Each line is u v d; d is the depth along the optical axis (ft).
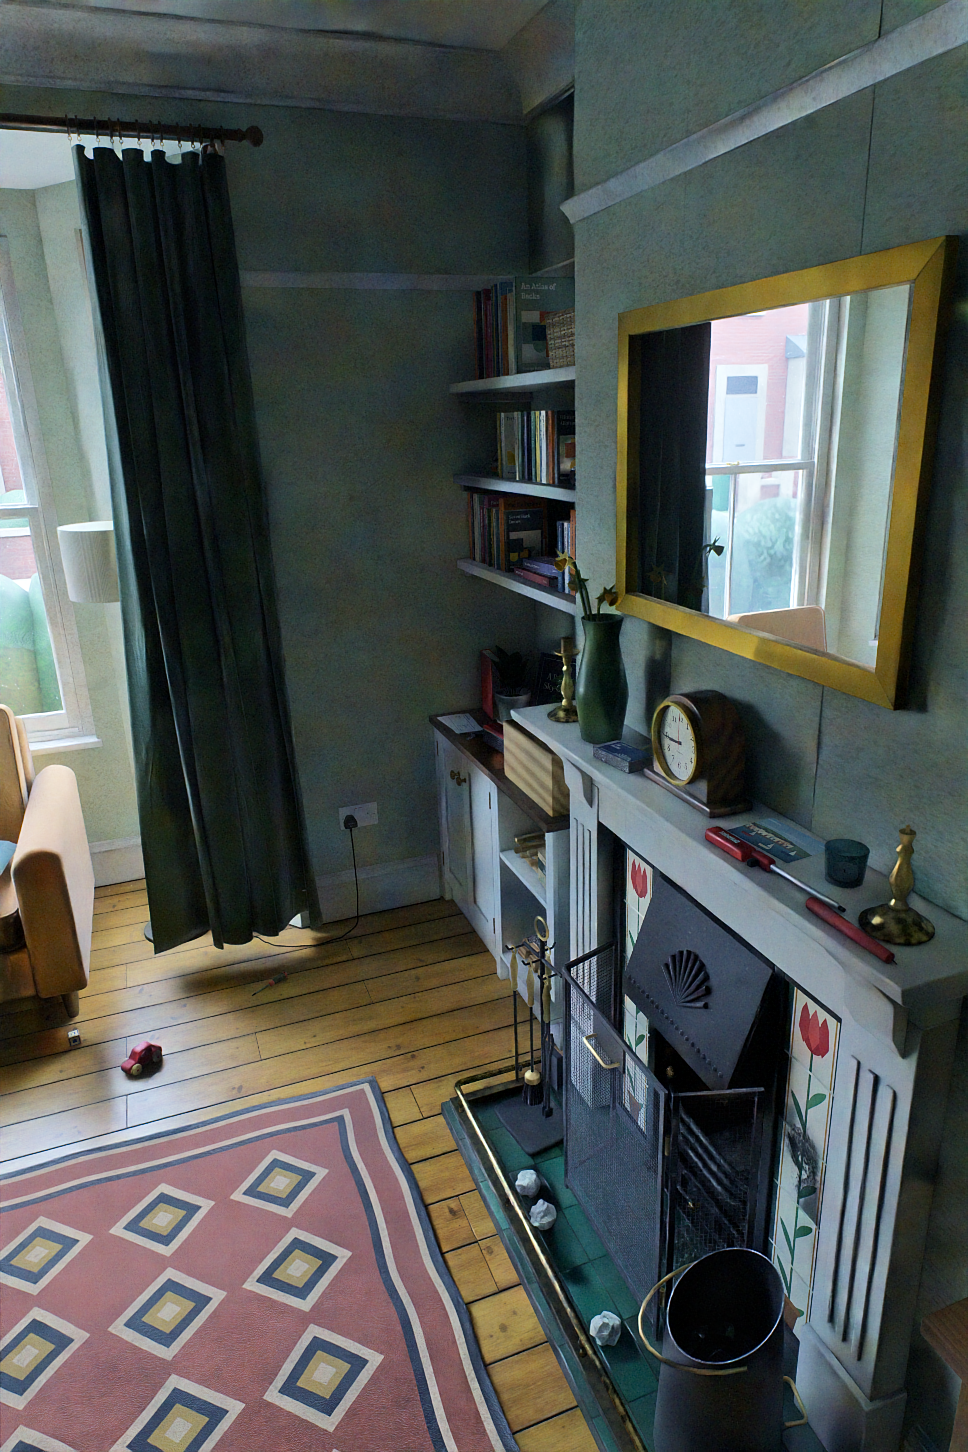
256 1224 7.300
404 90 9.304
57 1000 10.317
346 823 11.376
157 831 10.283
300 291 9.574
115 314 8.575
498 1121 8.144
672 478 5.973
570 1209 7.215
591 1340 6.187
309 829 11.340
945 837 4.336
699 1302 5.604
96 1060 9.311
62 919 9.409
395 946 11.161
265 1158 7.956
